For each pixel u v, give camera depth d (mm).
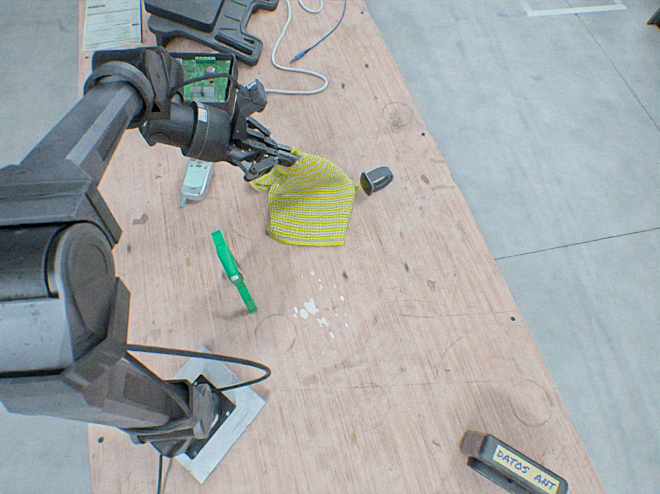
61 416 251
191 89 751
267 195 717
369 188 685
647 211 1702
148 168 733
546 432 563
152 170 731
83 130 265
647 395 1368
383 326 621
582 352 1427
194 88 752
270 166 528
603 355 1424
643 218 1685
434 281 657
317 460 538
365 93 833
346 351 603
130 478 520
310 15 937
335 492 523
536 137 1857
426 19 2199
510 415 571
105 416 268
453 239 692
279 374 585
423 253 678
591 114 1937
